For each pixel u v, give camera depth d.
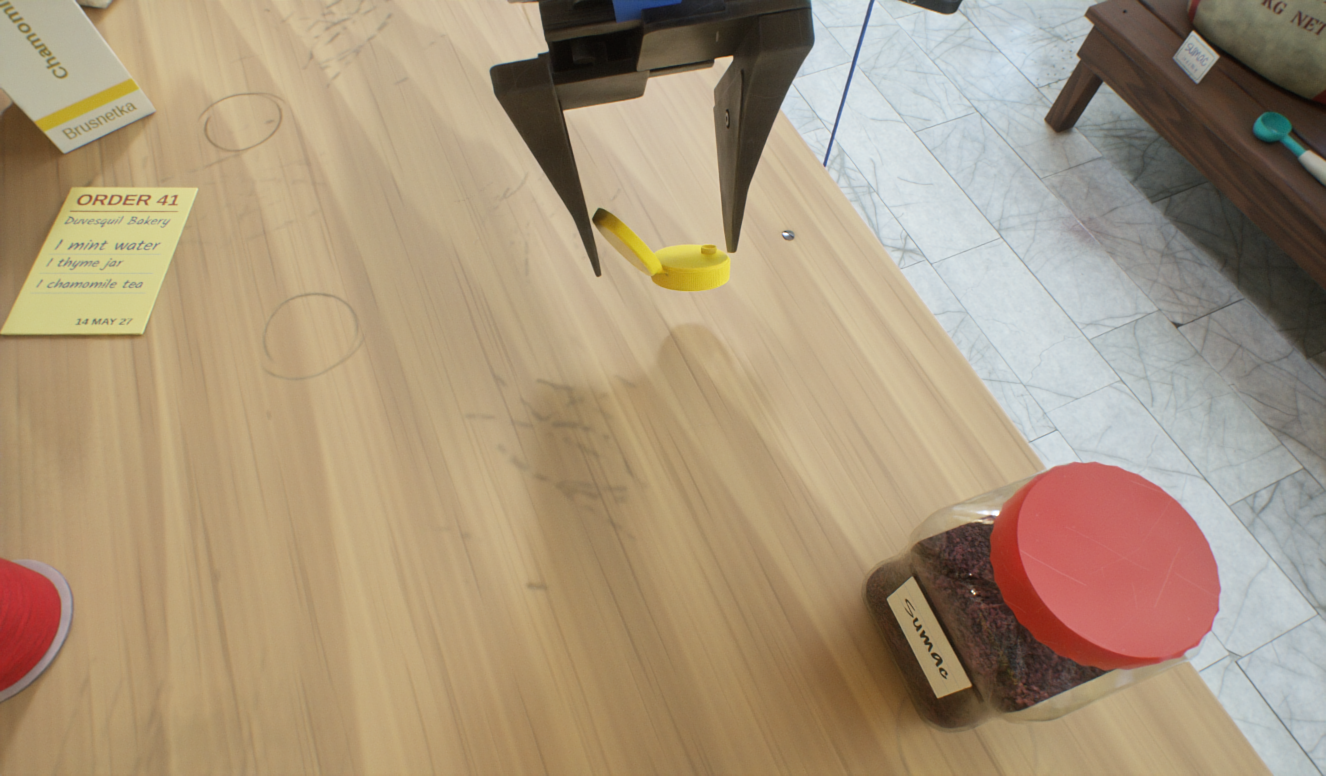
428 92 0.468
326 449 0.350
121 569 0.321
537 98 0.249
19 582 0.292
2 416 0.355
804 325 0.388
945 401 0.368
